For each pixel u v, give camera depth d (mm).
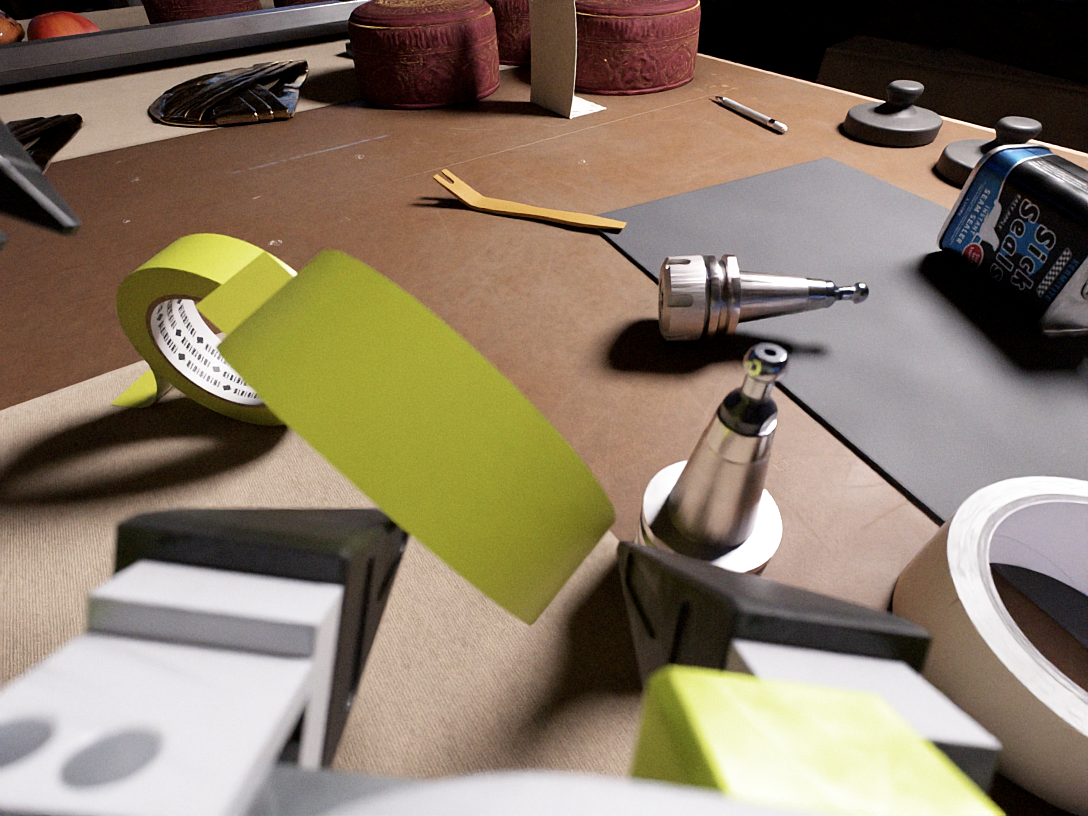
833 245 409
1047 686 152
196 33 790
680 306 305
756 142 566
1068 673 196
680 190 490
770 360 144
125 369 332
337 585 63
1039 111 1289
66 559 240
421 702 195
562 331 348
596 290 380
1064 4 1461
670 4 641
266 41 907
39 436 294
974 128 576
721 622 69
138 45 764
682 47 675
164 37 774
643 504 203
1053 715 149
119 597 54
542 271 400
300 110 685
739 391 159
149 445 287
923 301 355
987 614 166
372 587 81
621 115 639
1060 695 150
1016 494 194
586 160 546
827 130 585
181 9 888
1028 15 1371
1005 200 335
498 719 190
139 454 283
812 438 279
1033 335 327
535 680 199
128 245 447
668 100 673
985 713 169
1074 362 309
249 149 596
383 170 543
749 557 187
